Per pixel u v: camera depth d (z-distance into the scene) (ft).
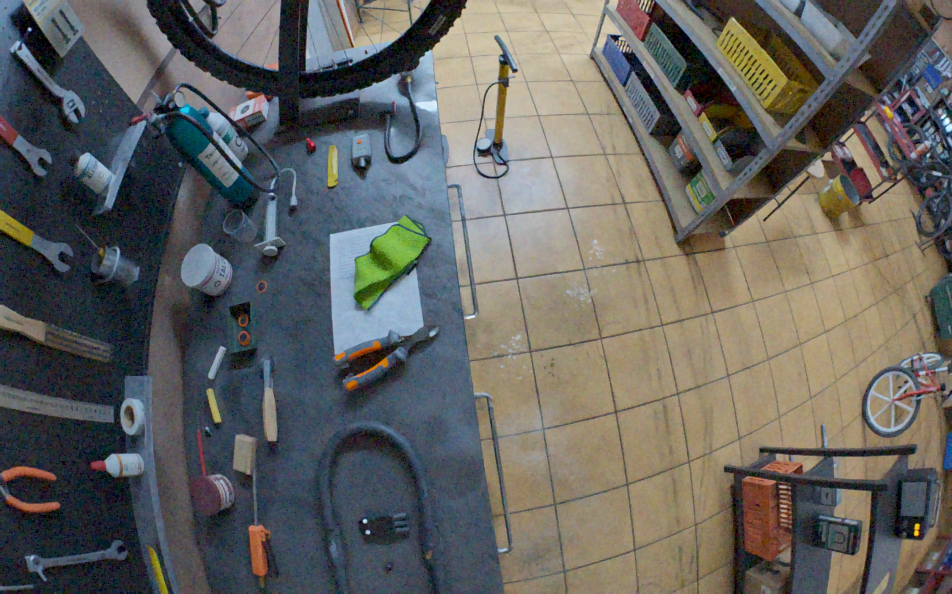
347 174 2.275
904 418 3.762
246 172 2.039
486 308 4.971
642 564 3.531
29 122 0.528
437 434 1.685
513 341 4.801
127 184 1.341
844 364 4.496
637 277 5.176
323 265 2.023
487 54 7.158
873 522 1.200
